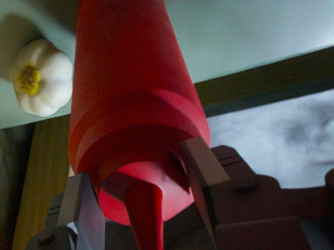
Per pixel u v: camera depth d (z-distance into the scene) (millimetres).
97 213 132
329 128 395
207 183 95
